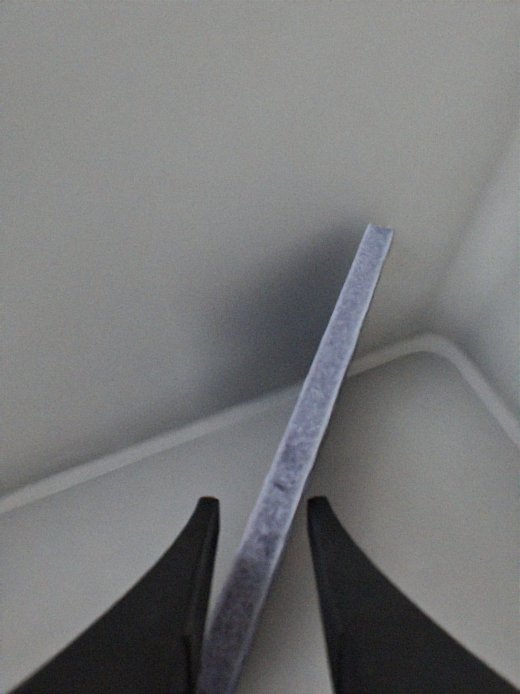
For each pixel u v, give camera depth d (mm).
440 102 124
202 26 86
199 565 84
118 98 90
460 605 175
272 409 221
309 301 174
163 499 199
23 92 83
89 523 194
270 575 91
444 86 120
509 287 189
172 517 195
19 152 91
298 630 172
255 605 88
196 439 214
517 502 196
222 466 206
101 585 181
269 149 114
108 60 84
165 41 86
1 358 133
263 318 171
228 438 214
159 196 112
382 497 198
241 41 91
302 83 103
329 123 115
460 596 177
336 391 113
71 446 188
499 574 181
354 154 126
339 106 112
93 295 128
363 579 78
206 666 83
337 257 160
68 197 103
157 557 186
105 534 191
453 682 57
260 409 221
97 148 96
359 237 156
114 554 187
